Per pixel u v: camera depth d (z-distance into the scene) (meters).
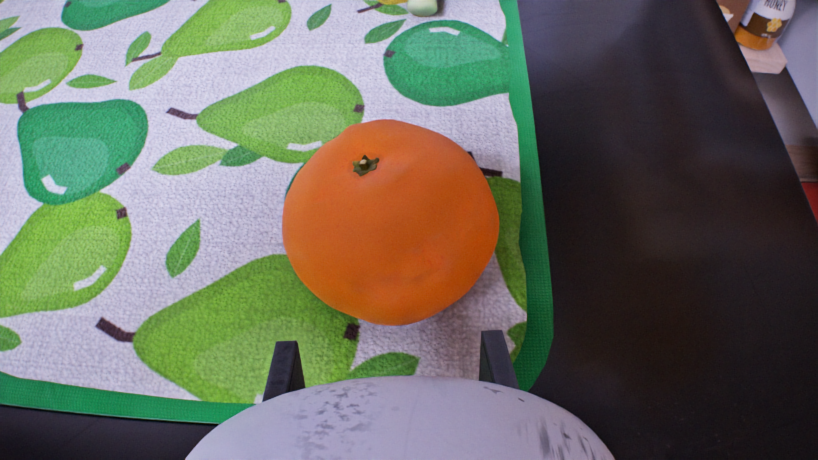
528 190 0.223
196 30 0.278
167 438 0.174
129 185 0.224
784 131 0.829
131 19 0.288
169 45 0.272
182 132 0.239
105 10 0.293
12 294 0.198
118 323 0.190
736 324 0.195
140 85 0.257
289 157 0.230
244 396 0.178
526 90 0.254
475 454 0.067
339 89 0.253
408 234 0.154
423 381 0.080
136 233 0.212
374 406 0.074
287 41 0.272
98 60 0.269
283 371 0.102
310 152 0.232
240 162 0.229
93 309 0.193
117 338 0.187
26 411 0.178
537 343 0.188
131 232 0.212
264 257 0.205
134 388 0.179
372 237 0.154
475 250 0.164
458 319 0.191
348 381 0.082
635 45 0.278
